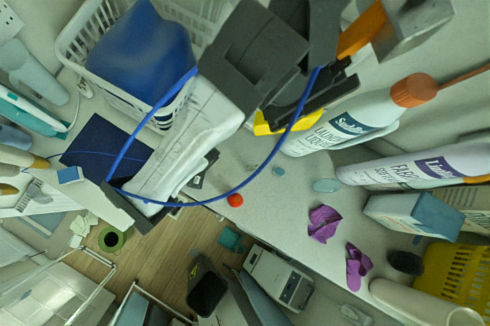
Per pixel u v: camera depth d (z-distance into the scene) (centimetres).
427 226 36.7
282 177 49.3
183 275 131.0
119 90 31.1
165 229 135.3
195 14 41.4
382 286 42.8
